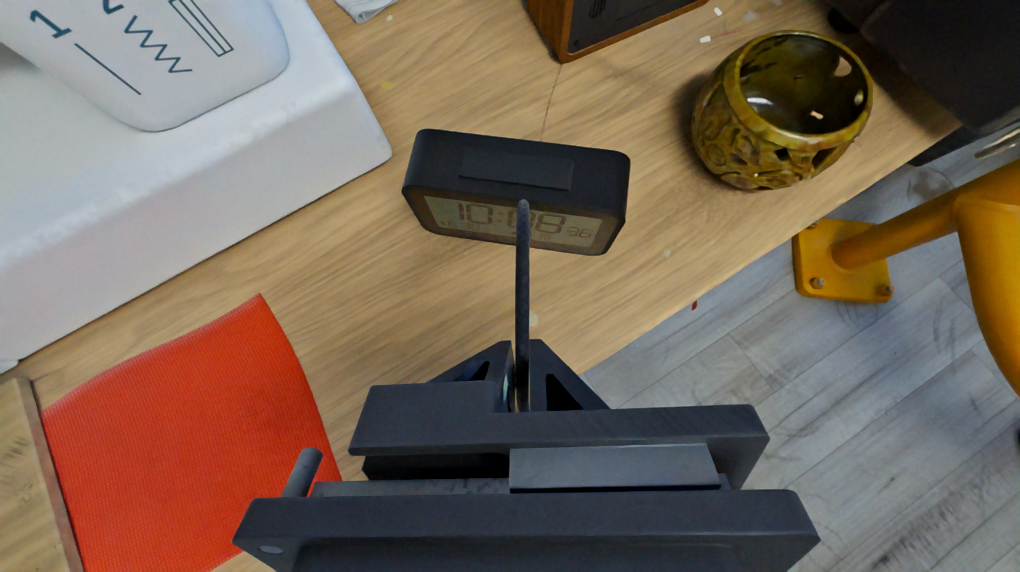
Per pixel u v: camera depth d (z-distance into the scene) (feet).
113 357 0.887
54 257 0.702
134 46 0.567
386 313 0.892
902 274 3.516
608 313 0.874
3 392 0.836
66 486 0.811
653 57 1.058
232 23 0.610
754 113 0.757
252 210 0.863
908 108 0.988
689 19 1.089
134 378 0.866
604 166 0.706
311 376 0.859
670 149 0.980
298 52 0.751
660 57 1.057
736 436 0.251
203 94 0.672
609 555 0.220
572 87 1.041
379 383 0.850
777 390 3.288
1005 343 2.161
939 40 0.838
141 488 0.806
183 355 0.877
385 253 0.932
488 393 0.298
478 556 0.227
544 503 0.233
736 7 1.094
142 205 0.710
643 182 0.958
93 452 0.827
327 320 0.892
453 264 0.918
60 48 0.527
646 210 0.938
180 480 0.807
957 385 3.248
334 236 0.948
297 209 0.943
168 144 0.704
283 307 0.904
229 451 0.819
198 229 0.826
